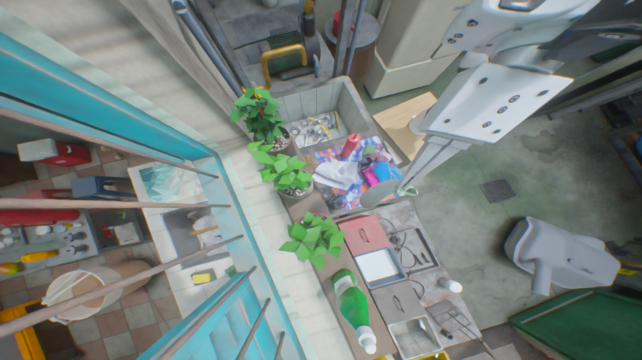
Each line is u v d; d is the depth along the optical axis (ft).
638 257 4.678
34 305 4.638
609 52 4.972
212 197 1.323
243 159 1.475
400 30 3.243
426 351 1.808
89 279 4.122
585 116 5.104
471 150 5.016
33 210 2.882
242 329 0.970
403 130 2.569
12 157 4.722
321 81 2.577
